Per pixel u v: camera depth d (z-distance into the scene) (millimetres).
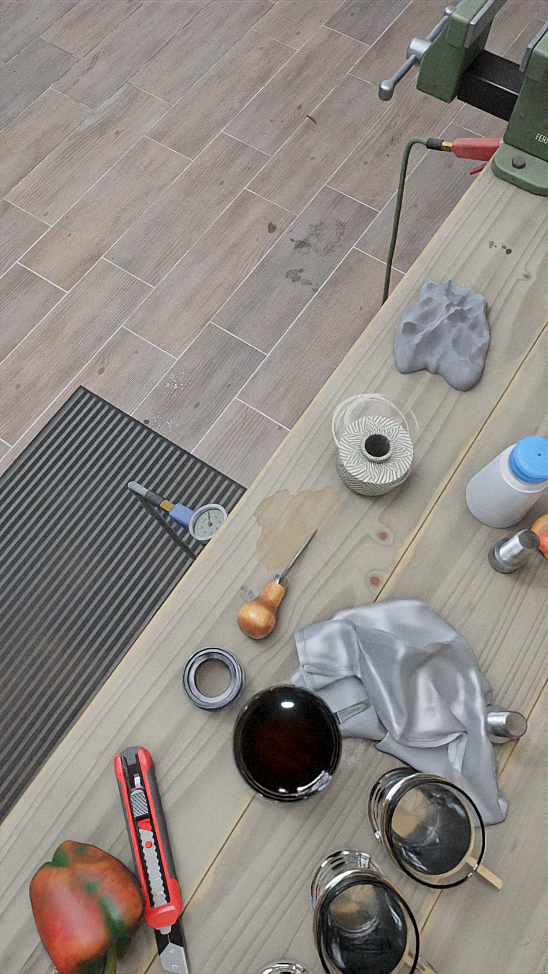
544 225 739
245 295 1793
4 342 1744
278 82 2093
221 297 1791
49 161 1979
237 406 1668
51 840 518
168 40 2170
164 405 1670
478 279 713
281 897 503
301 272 1819
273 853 514
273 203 1912
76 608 1479
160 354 1726
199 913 499
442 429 647
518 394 661
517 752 539
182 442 1632
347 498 622
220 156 1980
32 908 455
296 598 587
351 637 546
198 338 1743
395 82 756
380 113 2039
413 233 1866
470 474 629
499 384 665
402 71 761
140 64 2129
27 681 1422
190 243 1860
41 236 1875
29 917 500
